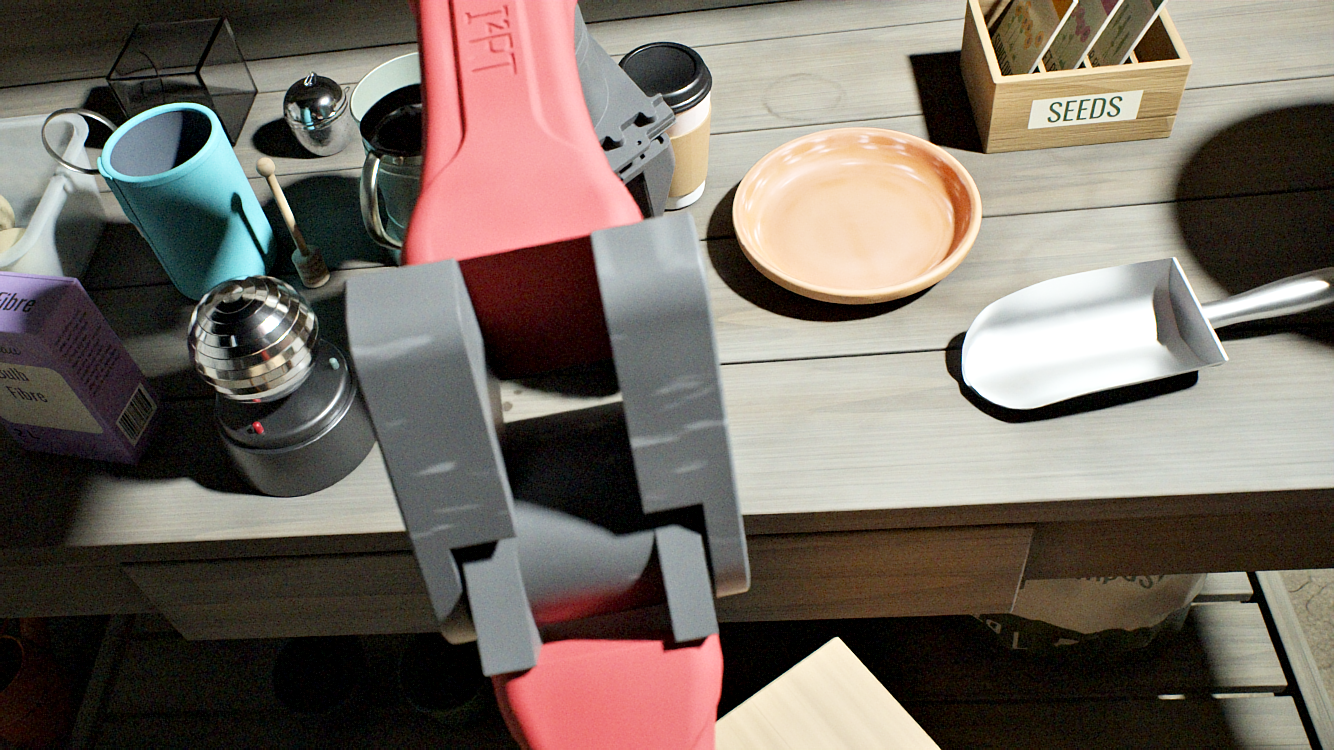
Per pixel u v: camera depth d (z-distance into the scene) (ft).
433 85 1.105
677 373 0.952
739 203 2.559
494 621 1.048
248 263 2.696
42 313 2.173
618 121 1.859
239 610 2.539
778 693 1.983
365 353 0.931
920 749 1.885
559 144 1.026
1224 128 2.601
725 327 2.453
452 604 1.060
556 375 2.438
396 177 2.511
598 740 1.057
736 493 1.017
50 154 2.641
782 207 2.623
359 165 3.004
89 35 3.350
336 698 4.270
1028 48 2.571
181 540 2.320
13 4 3.280
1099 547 2.306
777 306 2.468
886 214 2.547
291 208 2.933
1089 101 2.540
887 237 2.503
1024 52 2.587
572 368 2.446
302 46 3.347
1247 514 2.194
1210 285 2.325
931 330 2.362
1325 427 2.080
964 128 2.734
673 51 2.524
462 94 1.082
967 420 2.209
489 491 1.000
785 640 4.145
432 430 0.966
